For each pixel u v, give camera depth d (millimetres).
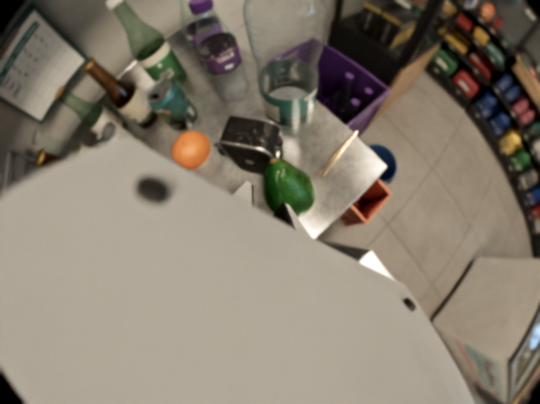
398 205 1157
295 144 358
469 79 952
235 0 372
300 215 291
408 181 1175
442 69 1135
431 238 1101
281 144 260
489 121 1014
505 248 988
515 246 965
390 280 68
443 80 1219
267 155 245
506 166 1049
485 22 388
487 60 691
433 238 1099
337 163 347
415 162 1191
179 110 317
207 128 378
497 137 1021
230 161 362
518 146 807
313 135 359
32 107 165
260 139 236
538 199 711
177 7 295
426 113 1244
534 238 863
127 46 297
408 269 1085
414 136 1221
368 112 632
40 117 204
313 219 335
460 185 1134
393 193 1171
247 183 114
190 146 335
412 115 1249
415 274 1074
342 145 344
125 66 340
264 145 236
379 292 51
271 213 342
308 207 284
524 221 980
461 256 1050
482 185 1111
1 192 145
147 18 269
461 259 1046
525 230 962
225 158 364
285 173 245
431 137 1210
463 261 1041
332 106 805
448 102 1250
